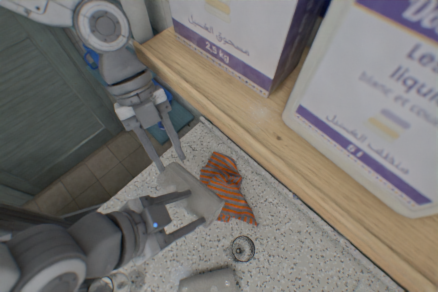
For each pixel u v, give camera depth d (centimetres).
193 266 66.4
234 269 66.0
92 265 24.2
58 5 26.4
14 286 18.7
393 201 24.2
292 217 73.1
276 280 64.8
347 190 27.1
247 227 71.6
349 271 65.9
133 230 28.7
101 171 174.2
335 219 25.8
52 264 20.3
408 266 22.3
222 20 29.0
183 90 34.6
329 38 18.5
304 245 69.2
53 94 128.9
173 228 71.3
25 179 150.4
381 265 24.9
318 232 70.9
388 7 14.3
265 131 31.0
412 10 13.5
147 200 34.4
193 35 35.5
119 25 29.2
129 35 31.0
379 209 26.1
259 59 29.2
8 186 143.2
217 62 36.0
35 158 146.3
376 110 19.2
